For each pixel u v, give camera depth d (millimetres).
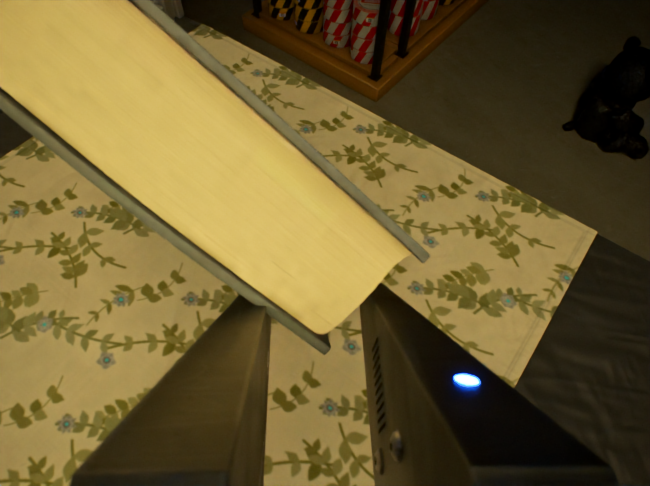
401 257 126
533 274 451
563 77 1723
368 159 523
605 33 1866
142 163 114
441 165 521
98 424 373
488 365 404
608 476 58
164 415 68
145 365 398
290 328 124
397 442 94
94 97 109
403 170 516
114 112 110
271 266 124
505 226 480
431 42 1721
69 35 105
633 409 388
